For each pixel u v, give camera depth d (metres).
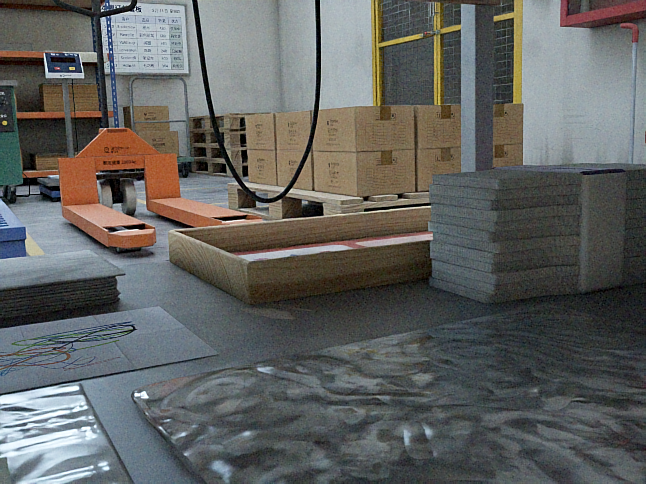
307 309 0.629
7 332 0.584
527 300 0.636
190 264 0.805
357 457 0.335
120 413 0.408
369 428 0.366
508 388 0.416
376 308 0.625
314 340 0.536
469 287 0.652
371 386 0.426
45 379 0.467
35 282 0.640
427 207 1.049
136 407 0.416
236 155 6.272
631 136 3.266
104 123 3.583
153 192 3.448
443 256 0.683
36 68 6.585
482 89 1.047
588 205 0.635
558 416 0.374
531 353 0.477
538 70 4.353
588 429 0.357
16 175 4.358
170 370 0.479
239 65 7.470
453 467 0.322
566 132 4.204
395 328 0.561
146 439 0.372
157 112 6.632
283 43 7.546
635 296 0.638
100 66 3.541
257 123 3.435
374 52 5.978
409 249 0.724
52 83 6.202
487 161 1.067
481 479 0.310
